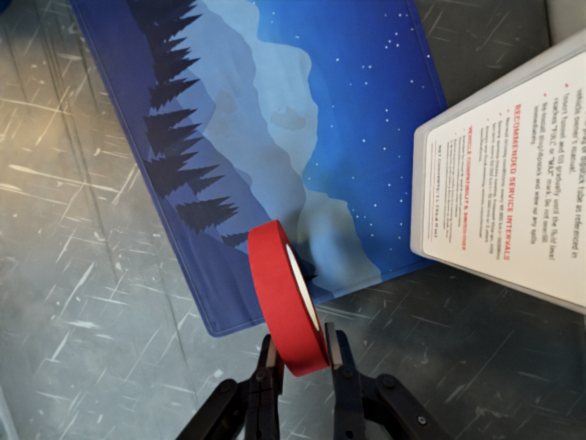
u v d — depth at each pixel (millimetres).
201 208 246
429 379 256
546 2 216
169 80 236
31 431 283
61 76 243
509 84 128
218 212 246
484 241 146
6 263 265
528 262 120
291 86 232
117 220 255
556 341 246
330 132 234
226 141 239
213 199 245
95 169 250
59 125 248
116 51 236
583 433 254
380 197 238
